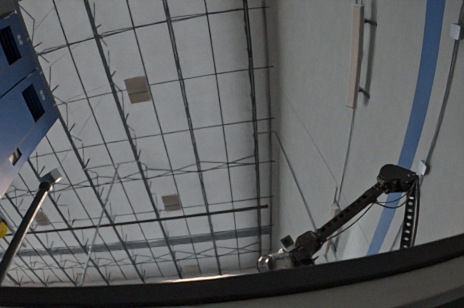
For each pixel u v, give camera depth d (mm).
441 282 258
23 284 16690
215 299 297
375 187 955
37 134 1302
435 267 274
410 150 2415
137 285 321
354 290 281
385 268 281
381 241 3198
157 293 310
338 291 284
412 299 255
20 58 1183
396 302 258
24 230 480
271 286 294
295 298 289
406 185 930
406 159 2507
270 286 295
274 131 9256
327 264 301
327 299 280
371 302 266
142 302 304
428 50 1842
